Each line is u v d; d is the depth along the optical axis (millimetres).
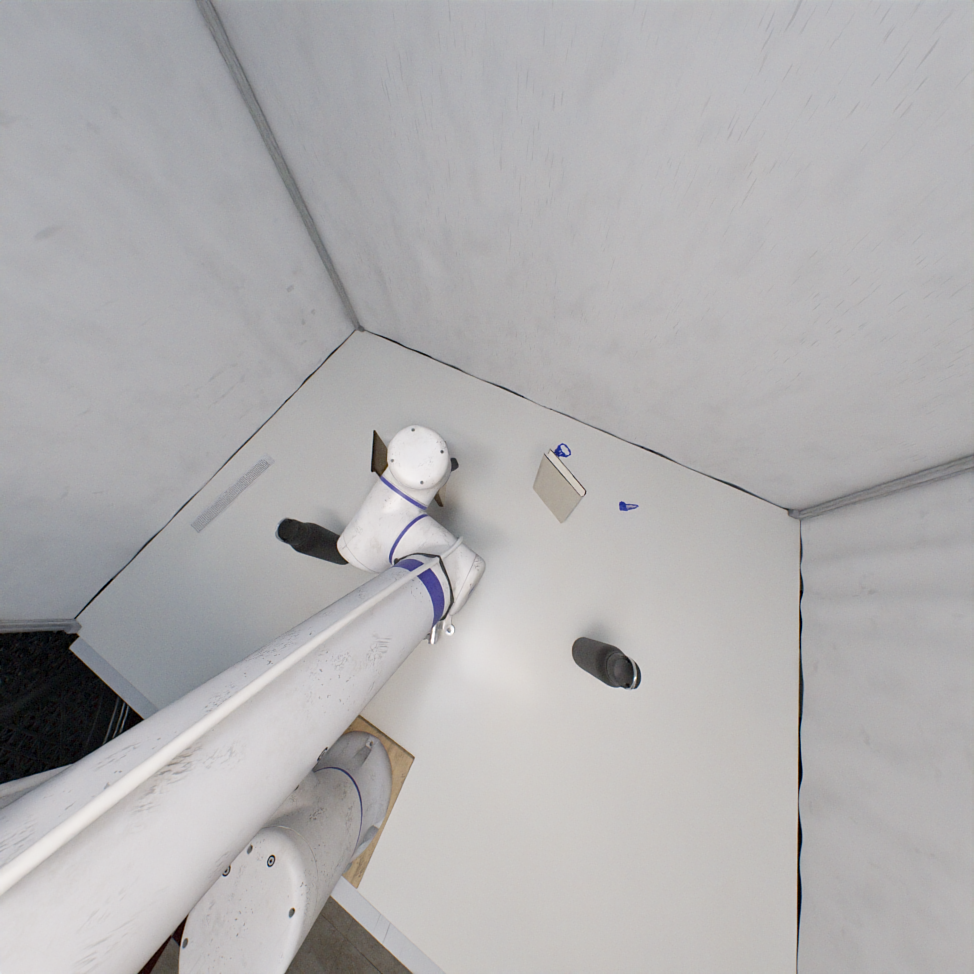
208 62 595
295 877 354
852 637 632
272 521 850
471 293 803
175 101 579
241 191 719
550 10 389
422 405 1035
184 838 129
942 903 408
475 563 415
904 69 311
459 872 557
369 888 548
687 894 548
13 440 557
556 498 781
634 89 403
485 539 832
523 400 1048
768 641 728
